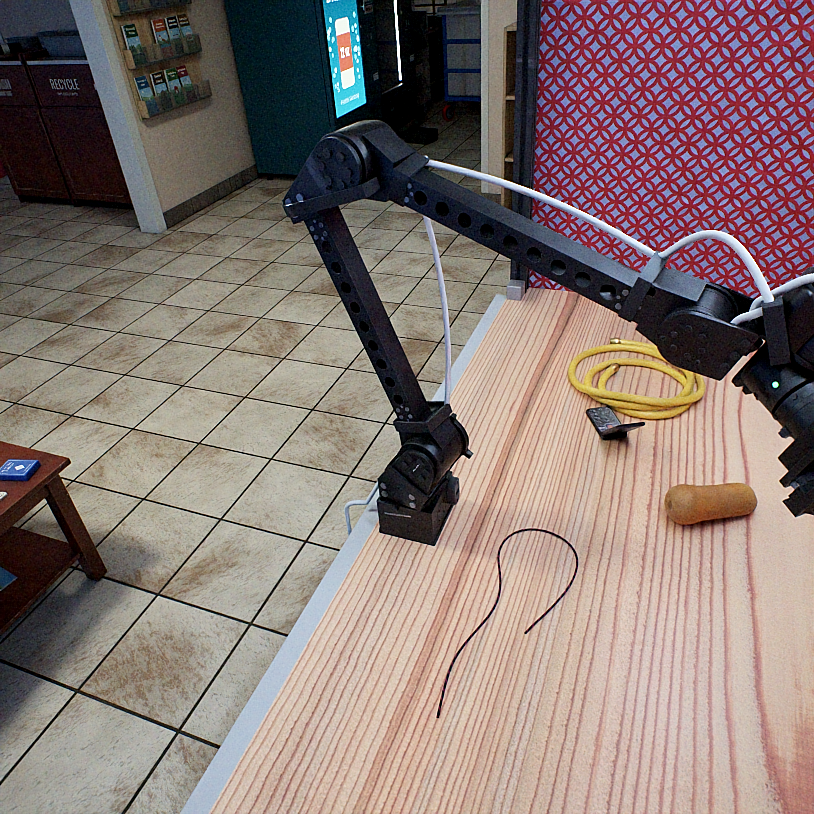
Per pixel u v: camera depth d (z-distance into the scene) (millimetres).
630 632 828
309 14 4604
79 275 4100
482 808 672
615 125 1365
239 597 1981
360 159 679
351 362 3052
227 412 2781
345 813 677
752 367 595
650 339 630
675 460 1085
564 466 1090
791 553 914
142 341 3343
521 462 1105
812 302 526
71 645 1879
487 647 823
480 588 898
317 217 772
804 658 785
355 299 809
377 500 956
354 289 801
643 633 826
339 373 2978
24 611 1846
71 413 2848
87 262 4269
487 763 708
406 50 6080
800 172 1292
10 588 1902
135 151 4300
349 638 846
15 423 2813
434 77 7843
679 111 1308
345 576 934
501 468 1096
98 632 1910
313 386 2903
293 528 2202
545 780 691
